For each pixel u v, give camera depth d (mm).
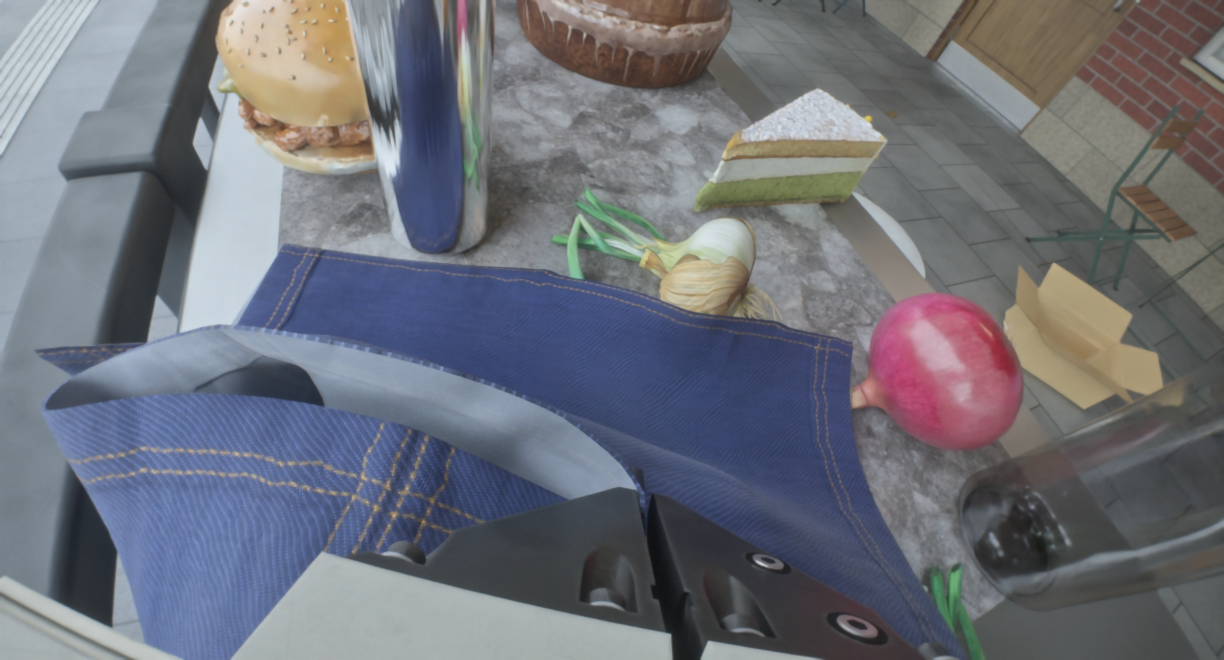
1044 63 3105
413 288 222
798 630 60
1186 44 2306
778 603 67
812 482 201
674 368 212
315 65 196
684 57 362
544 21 350
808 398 219
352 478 94
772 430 214
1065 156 3023
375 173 266
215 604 81
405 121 174
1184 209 2465
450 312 218
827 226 321
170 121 232
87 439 92
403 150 184
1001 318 1957
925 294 210
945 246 2186
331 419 101
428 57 156
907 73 3487
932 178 2559
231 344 98
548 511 88
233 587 82
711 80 415
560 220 272
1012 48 3278
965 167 2742
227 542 88
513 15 417
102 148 209
